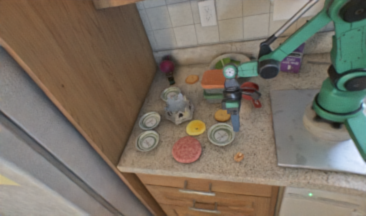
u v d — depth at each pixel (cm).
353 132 57.2
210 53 108.0
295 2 65.9
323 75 86.5
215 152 74.1
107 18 78.0
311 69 90.5
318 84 83.9
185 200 100.8
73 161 65.5
